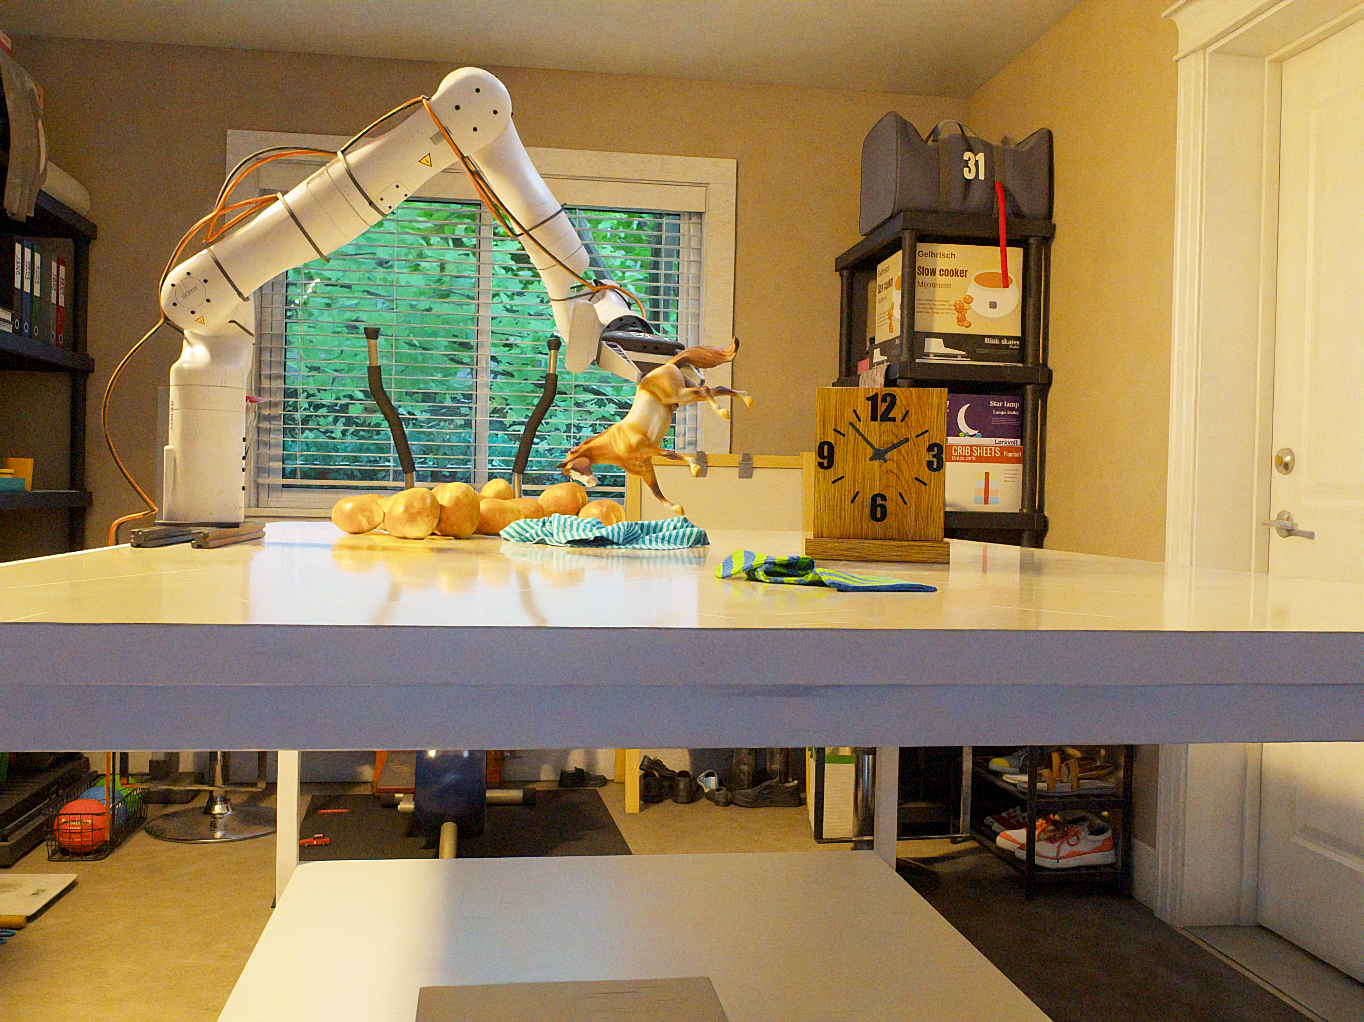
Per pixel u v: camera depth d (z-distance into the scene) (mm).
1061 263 3660
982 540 4225
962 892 3147
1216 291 2914
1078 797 3148
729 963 2038
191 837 3443
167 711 695
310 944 2075
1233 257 2918
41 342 3558
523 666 714
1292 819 2828
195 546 1442
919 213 3626
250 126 4107
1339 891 2656
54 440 4040
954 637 752
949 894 3129
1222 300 2917
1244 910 2941
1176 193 2990
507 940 2118
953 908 3022
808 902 2354
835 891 2423
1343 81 2697
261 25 3886
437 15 3775
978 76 4208
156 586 918
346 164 1550
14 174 3216
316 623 701
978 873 3310
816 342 4388
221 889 3052
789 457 4123
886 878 2513
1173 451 2987
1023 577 1269
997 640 756
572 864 2558
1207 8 2864
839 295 4396
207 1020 2305
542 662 715
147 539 1443
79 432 3971
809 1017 1833
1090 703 777
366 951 2051
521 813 3820
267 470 4221
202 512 1574
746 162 4341
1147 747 3113
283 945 2067
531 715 725
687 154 4312
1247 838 2939
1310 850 2756
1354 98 2670
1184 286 2956
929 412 1523
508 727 723
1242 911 2941
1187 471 2936
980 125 4317
